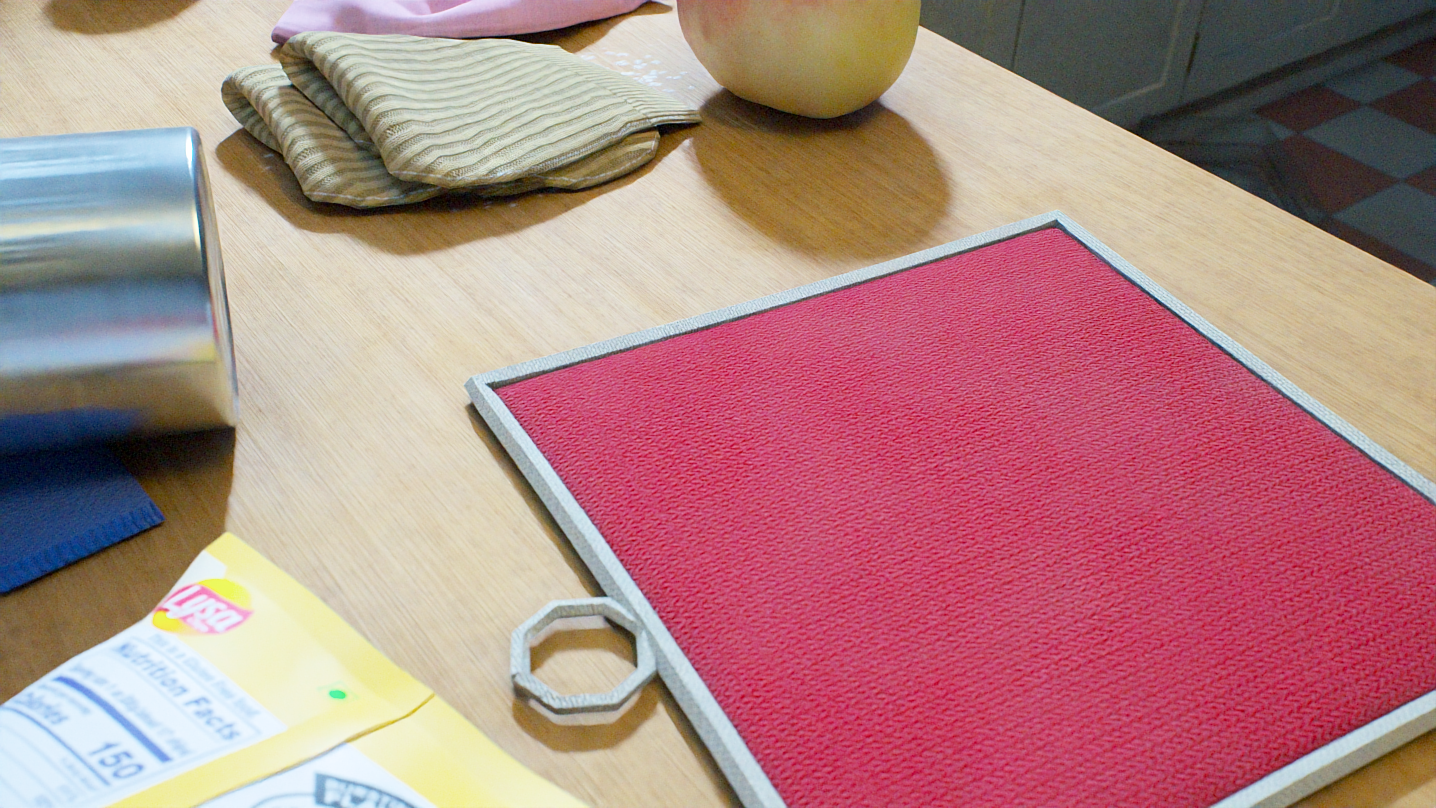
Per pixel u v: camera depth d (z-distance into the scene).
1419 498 0.338
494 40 0.494
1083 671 0.289
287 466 0.341
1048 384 0.364
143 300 0.299
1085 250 0.421
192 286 0.302
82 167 0.304
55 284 0.294
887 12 0.453
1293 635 0.300
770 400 0.355
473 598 0.309
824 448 0.341
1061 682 0.287
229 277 0.403
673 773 0.275
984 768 0.270
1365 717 0.285
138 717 0.243
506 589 0.312
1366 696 0.289
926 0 1.812
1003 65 1.964
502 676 0.293
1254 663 0.293
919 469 0.336
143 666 0.256
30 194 0.297
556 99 0.461
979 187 0.459
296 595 0.281
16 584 0.305
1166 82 2.234
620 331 0.389
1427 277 2.124
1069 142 0.486
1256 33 2.335
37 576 0.307
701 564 0.310
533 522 0.329
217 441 0.347
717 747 0.274
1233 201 0.458
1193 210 0.452
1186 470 0.340
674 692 0.286
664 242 0.426
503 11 0.509
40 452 0.337
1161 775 0.271
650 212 0.439
